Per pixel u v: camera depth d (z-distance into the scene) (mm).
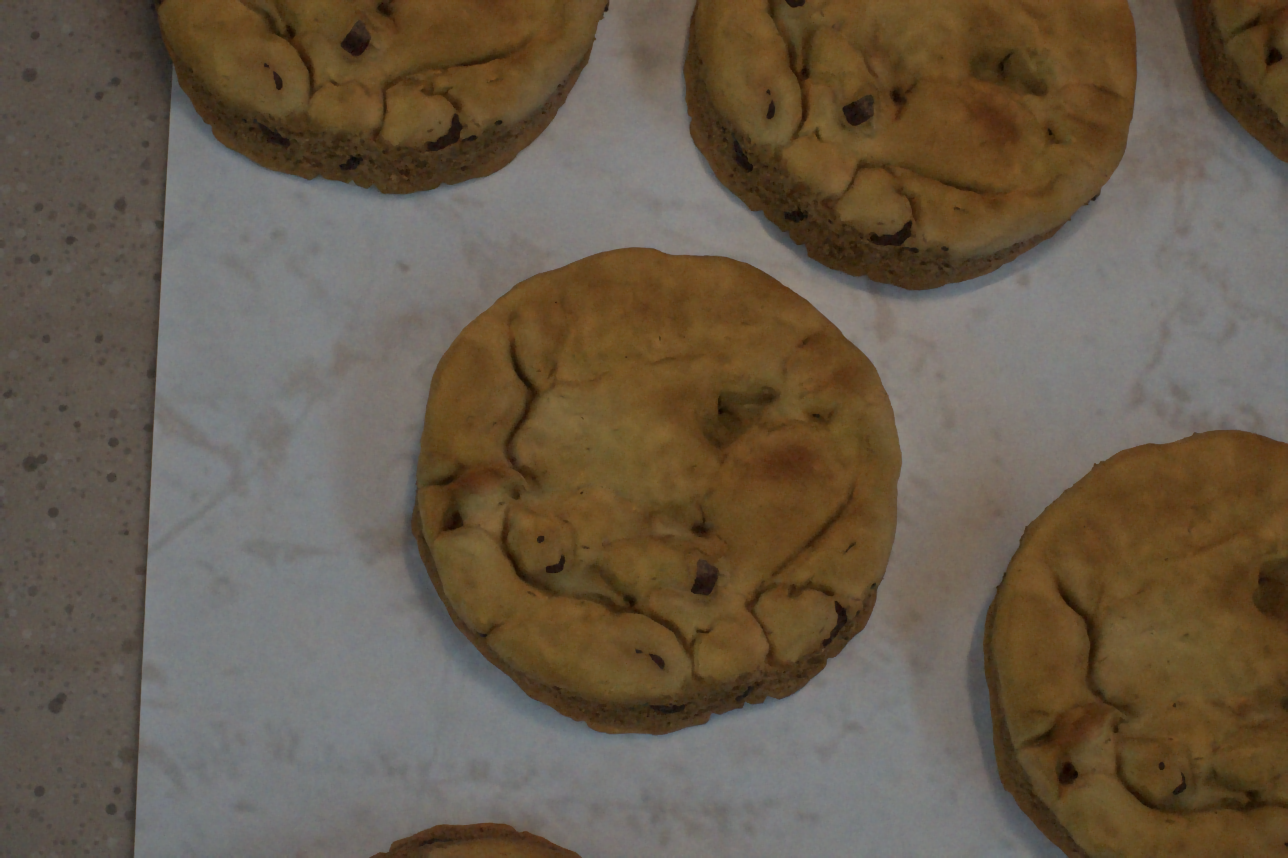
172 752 431
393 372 457
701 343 445
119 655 437
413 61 457
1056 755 424
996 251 461
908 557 455
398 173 462
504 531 432
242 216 464
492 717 438
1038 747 423
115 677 436
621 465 435
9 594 439
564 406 437
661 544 430
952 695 447
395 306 461
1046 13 473
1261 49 471
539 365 440
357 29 454
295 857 427
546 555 426
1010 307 472
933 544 456
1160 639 433
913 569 454
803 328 447
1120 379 470
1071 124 463
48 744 431
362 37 454
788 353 445
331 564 445
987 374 467
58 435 449
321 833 429
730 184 472
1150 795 424
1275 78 471
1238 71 479
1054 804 426
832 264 469
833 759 441
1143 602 436
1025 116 463
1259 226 483
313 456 451
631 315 443
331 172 465
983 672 449
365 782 433
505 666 436
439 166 463
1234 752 426
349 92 453
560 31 461
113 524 445
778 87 458
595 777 437
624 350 442
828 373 444
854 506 438
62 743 431
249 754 432
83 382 453
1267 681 433
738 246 471
